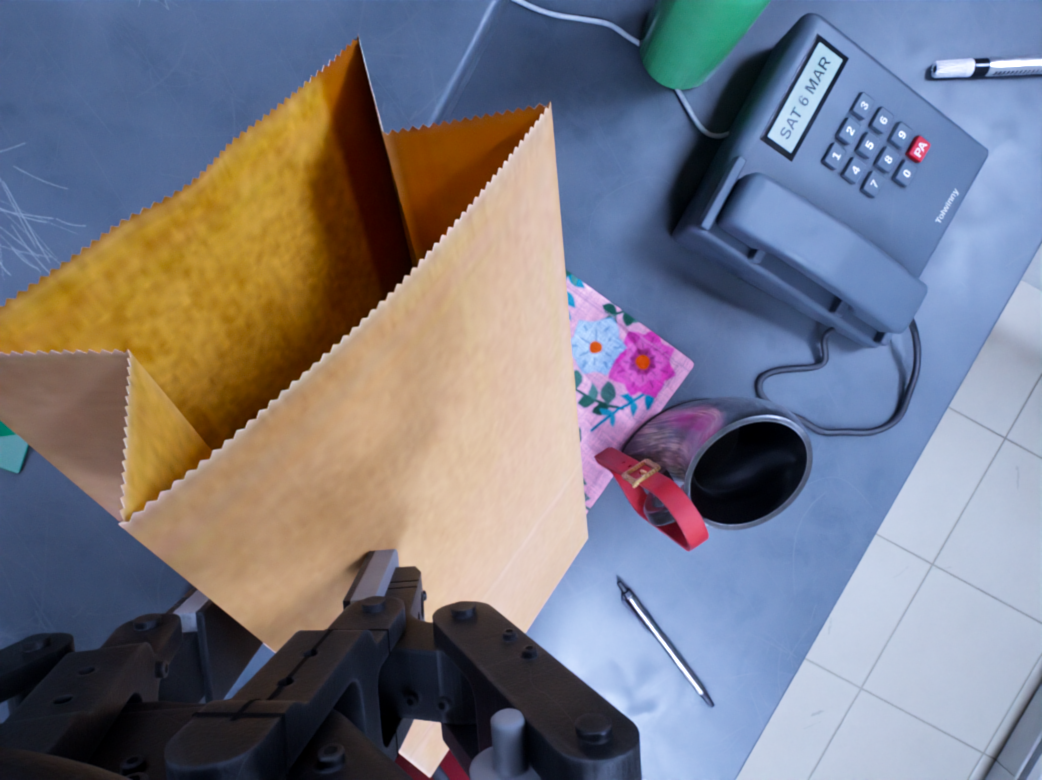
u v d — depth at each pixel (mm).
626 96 630
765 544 653
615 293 639
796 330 643
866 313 573
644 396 644
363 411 157
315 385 140
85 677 114
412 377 166
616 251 637
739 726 663
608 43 627
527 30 626
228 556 145
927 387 647
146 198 400
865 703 1550
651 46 588
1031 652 1548
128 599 412
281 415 136
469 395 194
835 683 1547
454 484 211
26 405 162
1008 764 1523
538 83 628
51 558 410
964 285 642
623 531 651
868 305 565
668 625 657
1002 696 1553
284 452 142
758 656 659
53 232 400
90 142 398
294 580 167
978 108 634
